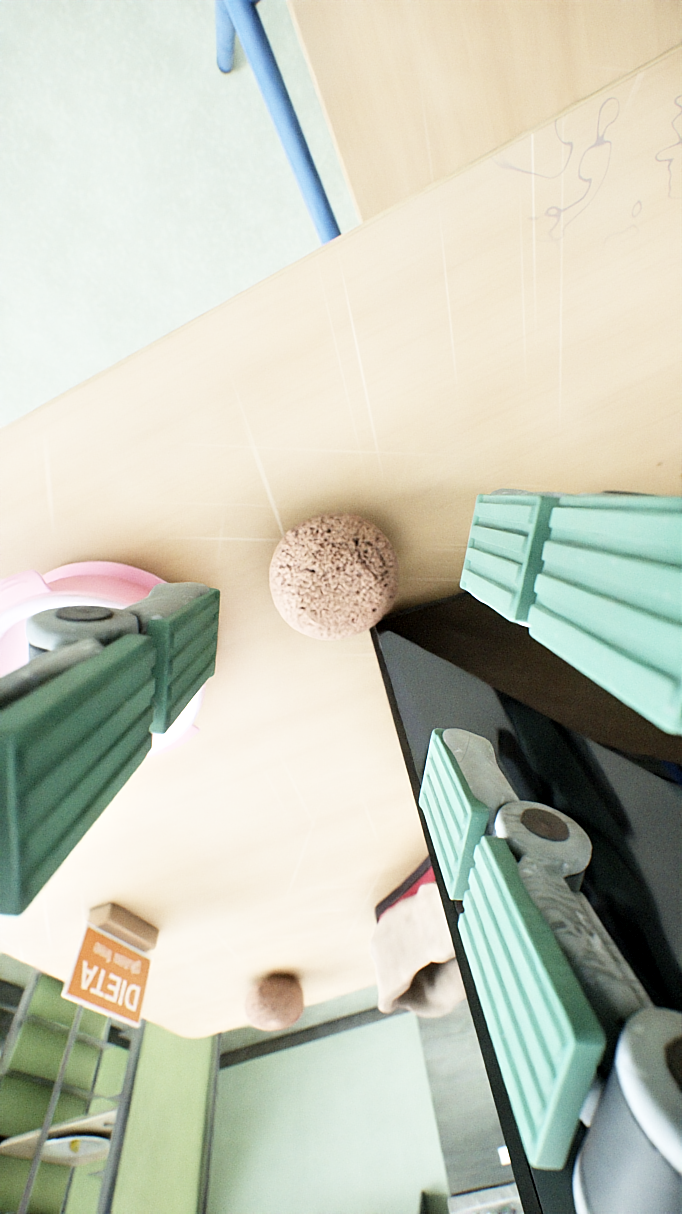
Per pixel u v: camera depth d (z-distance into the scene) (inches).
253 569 12.26
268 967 24.55
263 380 9.94
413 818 18.81
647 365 10.54
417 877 20.45
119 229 31.21
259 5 26.68
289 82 28.40
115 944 19.70
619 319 9.99
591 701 8.71
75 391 9.70
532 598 2.93
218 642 13.37
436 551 12.51
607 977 2.20
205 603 3.72
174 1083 53.80
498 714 9.05
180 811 17.16
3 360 34.45
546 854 2.89
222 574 12.25
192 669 3.51
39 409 9.84
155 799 16.67
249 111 28.89
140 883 19.34
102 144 29.02
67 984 17.27
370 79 16.00
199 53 27.42
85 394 9.75
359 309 9.43
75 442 10.22
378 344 9.79
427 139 16.94
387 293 9.33
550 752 8.11
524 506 2.91
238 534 11.71
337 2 15.01
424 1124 89.52
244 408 10.19
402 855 20.16
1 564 11.52
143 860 18.52
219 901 20.67
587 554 2.17
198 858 18.81
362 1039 103.37
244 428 10.41
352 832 18.91
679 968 5.46
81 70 27.32
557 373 10.44
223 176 30.34
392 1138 89.95
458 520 12.09
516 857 3.02
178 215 31.13
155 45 27.09
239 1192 93.43
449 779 3.73
